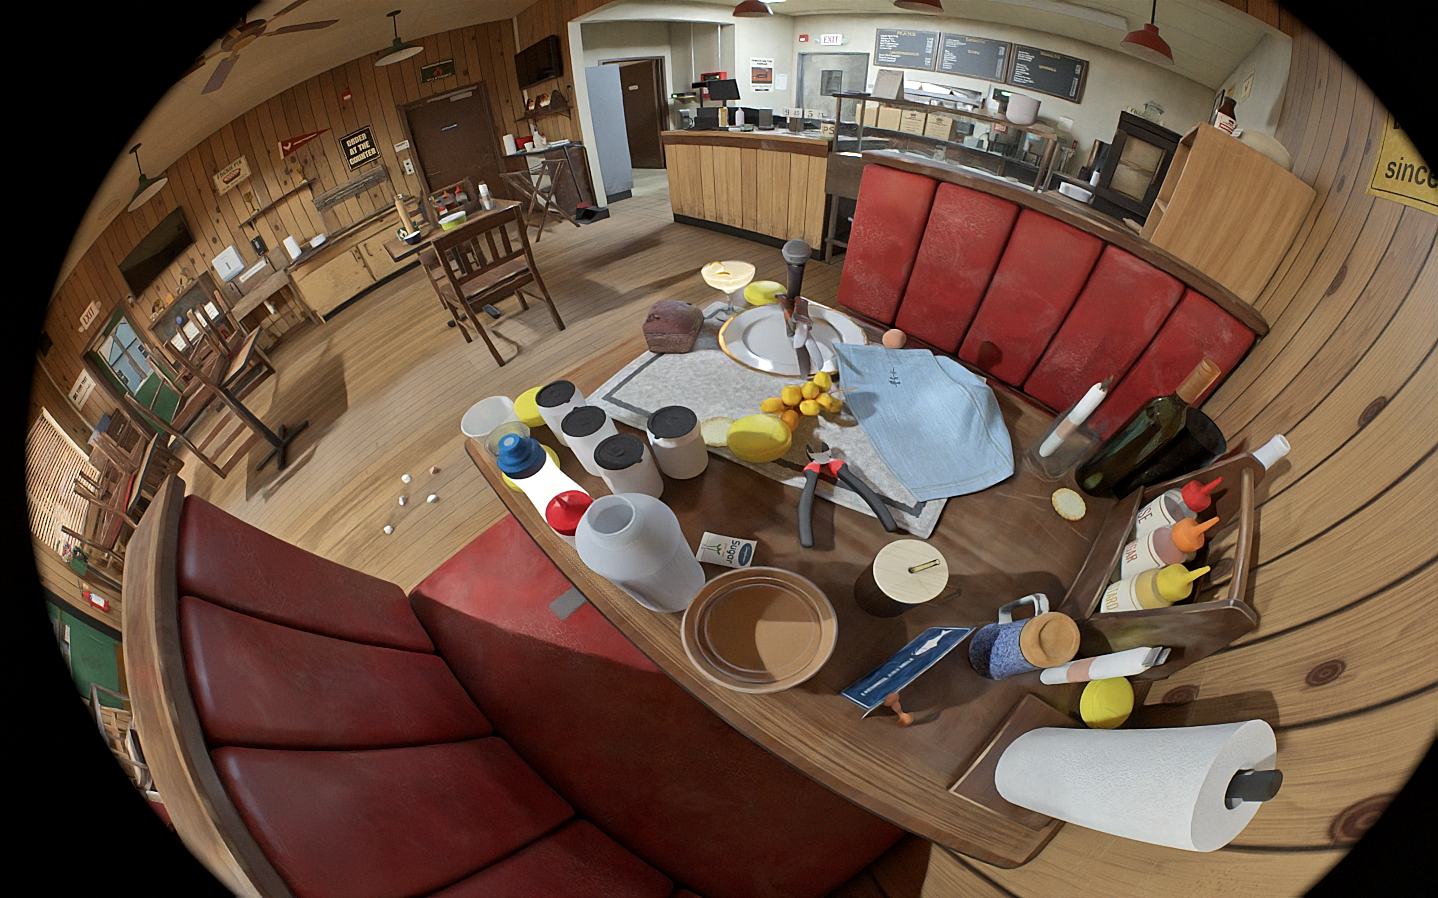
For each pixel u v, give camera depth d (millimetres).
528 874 222
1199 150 391
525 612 703
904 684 329
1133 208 1104
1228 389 613
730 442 567
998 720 360
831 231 2260
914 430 617
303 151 1222
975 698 381
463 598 709
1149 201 1020
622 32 2382
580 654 659
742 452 557
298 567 396
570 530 389
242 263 1429
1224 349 584
